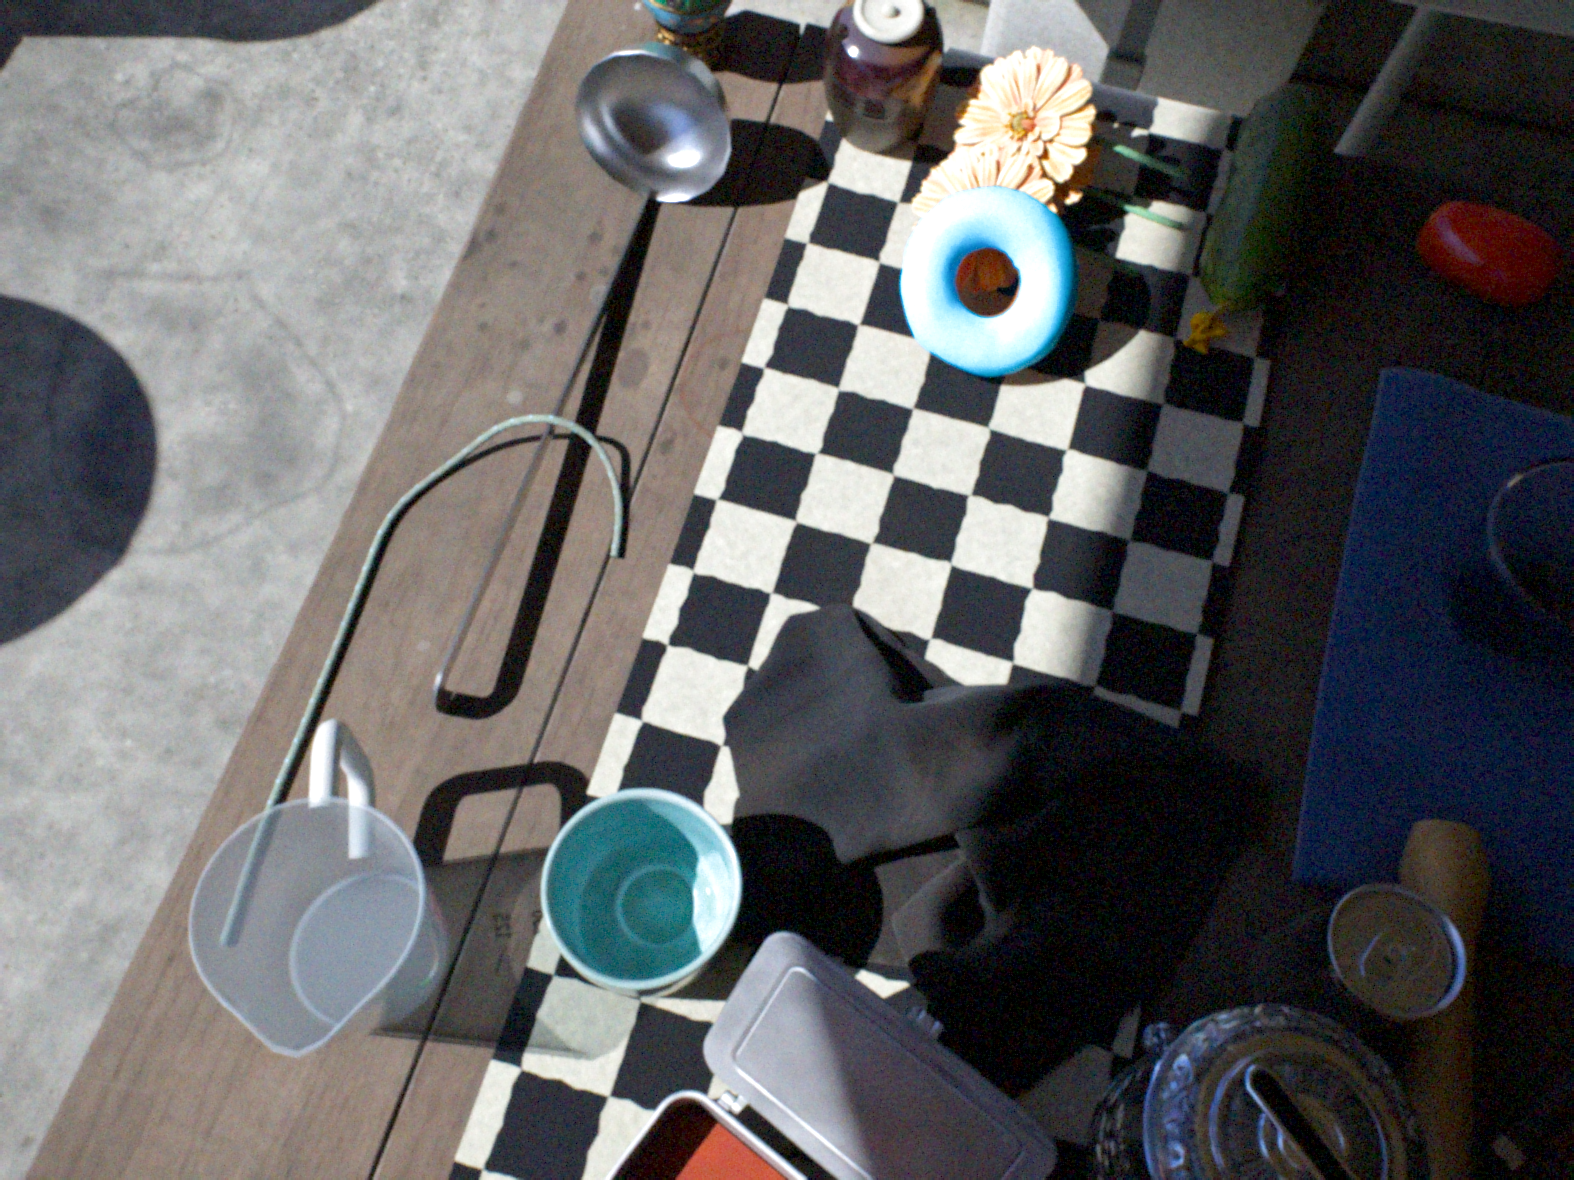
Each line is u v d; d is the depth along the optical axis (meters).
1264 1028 0.584
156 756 1.542
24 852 1.505
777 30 0.943
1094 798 0.749
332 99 1.844
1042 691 0.757
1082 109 0.847
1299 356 0.867
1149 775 0.752
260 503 1.647
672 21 0.881
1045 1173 0.613
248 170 1.803
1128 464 0.834
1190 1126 0.568
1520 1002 0.738
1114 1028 0.723
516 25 1.893
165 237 1.766
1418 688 0.792
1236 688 0.792
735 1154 0.695
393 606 0.797
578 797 0.762
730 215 0.893
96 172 1.795
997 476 0.829
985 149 0.865
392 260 1.764
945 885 0.722
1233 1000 0.734
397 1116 0.714
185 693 1.566
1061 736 0.754
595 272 0.876
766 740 0.767
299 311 1.736
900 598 0.801
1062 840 0.743
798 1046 0.650
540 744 0.780
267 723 0.772
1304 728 0.785
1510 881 0.755
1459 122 1.869
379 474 0.825
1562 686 0.794
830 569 0.806
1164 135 0.912
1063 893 0.743
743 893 0.736
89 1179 0.695
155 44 1.863
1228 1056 0.577
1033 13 1.486
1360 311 0.878
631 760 0.765
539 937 0.732
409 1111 0.707
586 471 0.829
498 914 0.740
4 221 1.766
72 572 1.612
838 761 0.747
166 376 1.700
